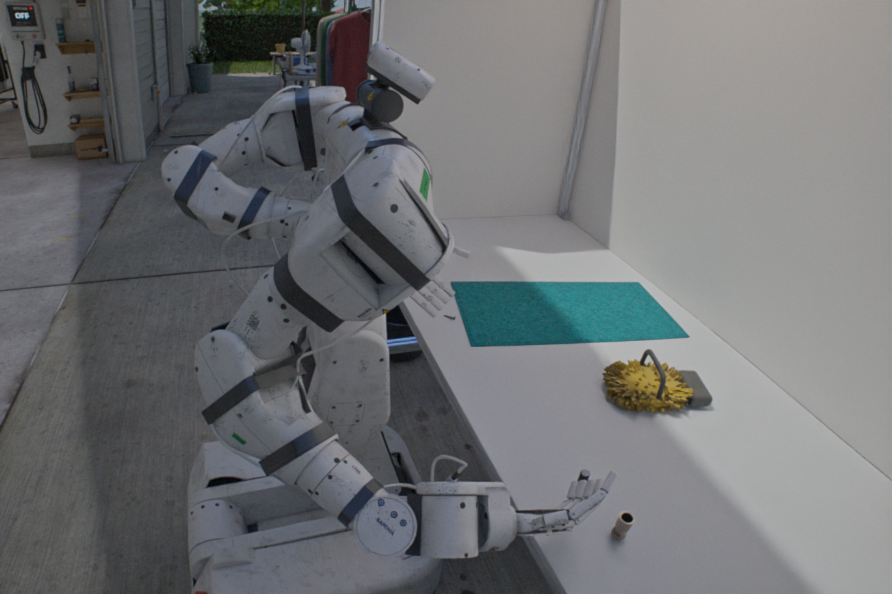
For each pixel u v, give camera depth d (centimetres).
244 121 88.5
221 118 601.5
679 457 91.5
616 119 161.8
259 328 60.7
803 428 100.0
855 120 89.0
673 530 76.7
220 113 627.0
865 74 85.6
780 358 112.5
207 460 119.1
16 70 390.5
